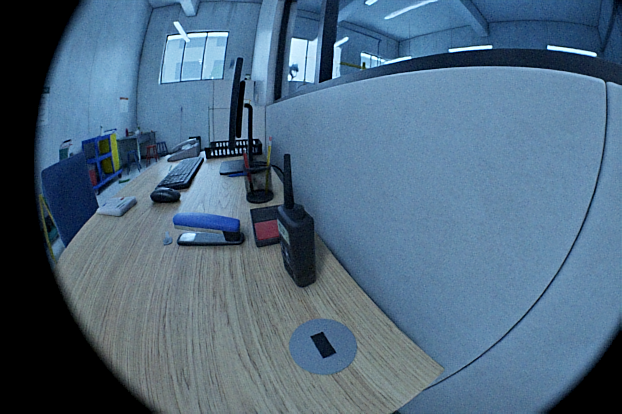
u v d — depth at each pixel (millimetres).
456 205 183
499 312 122
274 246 306
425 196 220
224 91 1925
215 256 247
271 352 122
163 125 3334
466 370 129
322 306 199
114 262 116
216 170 680
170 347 70
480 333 134
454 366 149
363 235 346
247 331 140
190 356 75
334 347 140
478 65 194
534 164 110
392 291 280
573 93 68
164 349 62
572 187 78
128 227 213
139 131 2620
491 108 140
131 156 2579
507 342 98
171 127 3494
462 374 131
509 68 116
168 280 160
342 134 380
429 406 153
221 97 1925
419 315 225
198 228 259
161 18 2253
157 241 224
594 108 52
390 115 260
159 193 345
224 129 2053
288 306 191
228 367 86
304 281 221
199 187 498
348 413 63
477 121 155
